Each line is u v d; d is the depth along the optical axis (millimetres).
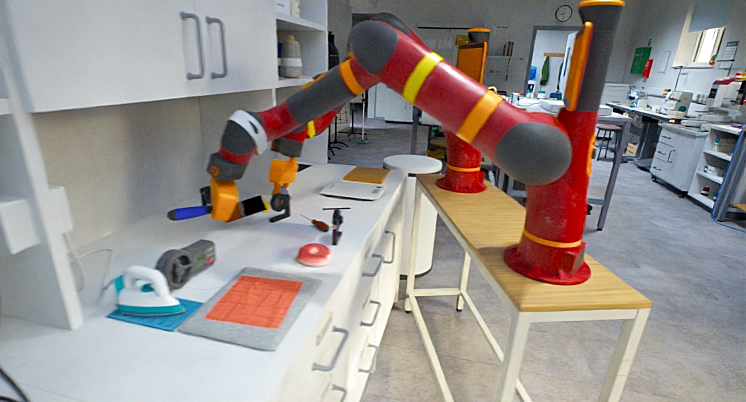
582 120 831
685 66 5420
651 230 3221
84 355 648
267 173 1431
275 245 1067
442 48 8331
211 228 1159
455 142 1538
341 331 905
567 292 870
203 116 1420
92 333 701
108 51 686
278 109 1079
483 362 1701
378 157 5424
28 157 596
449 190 1557
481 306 2106
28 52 561
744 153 3257
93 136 1012
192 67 899
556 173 719
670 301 2208
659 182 4701
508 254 1020
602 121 2919
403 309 2058
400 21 1188
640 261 2675
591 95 813
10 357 637
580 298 848
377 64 779
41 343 671
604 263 2629
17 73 562
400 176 1778
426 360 1702
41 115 881
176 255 822
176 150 1317
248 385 602
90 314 752
